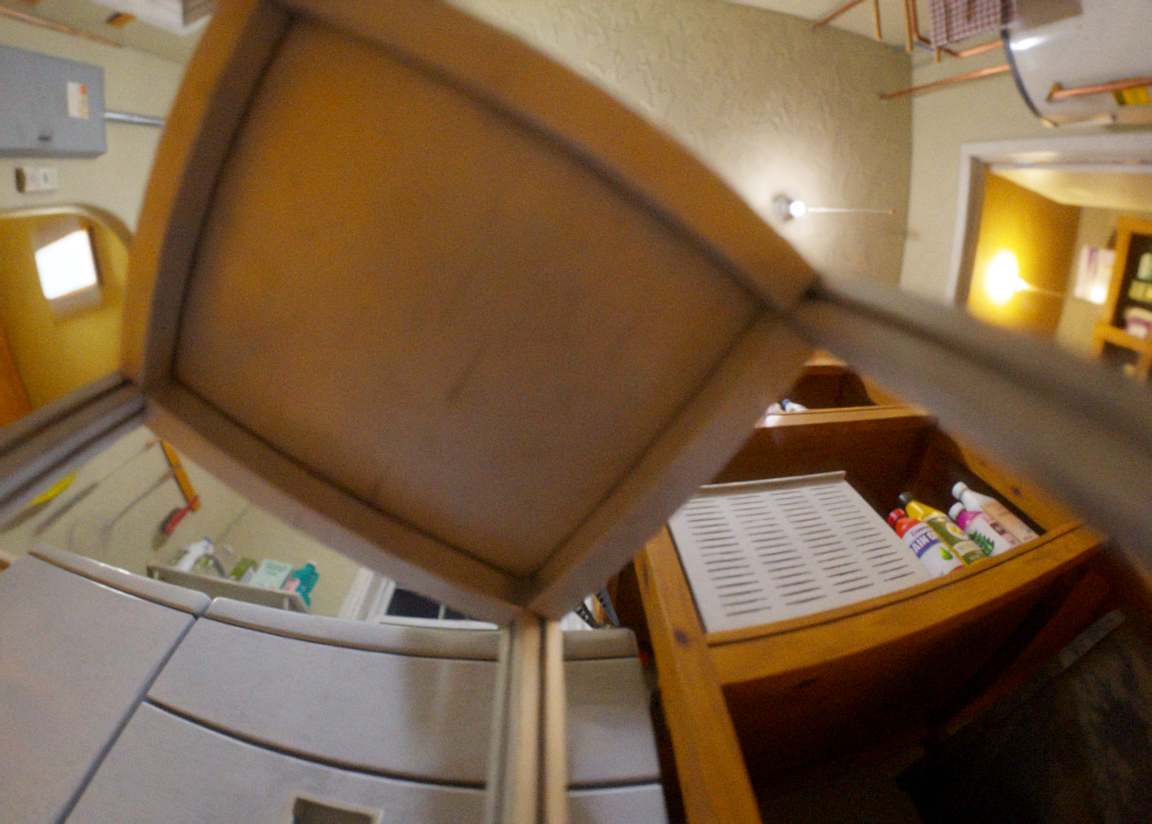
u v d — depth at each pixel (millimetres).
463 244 243
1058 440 65
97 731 240
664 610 409
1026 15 416
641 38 1356
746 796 213
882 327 159
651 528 286
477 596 318
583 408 289
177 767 246
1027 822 148
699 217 201
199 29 982
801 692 435
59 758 188
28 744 180
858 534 490
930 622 317
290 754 316
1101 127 508
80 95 692
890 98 1364
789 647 340
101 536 989
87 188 886
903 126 1416
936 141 1287
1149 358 951
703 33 1330
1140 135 391
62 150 696
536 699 261
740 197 196
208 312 255
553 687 271
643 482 281
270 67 188
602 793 292
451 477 313
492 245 244
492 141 218
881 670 439
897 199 1578
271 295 253
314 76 194
